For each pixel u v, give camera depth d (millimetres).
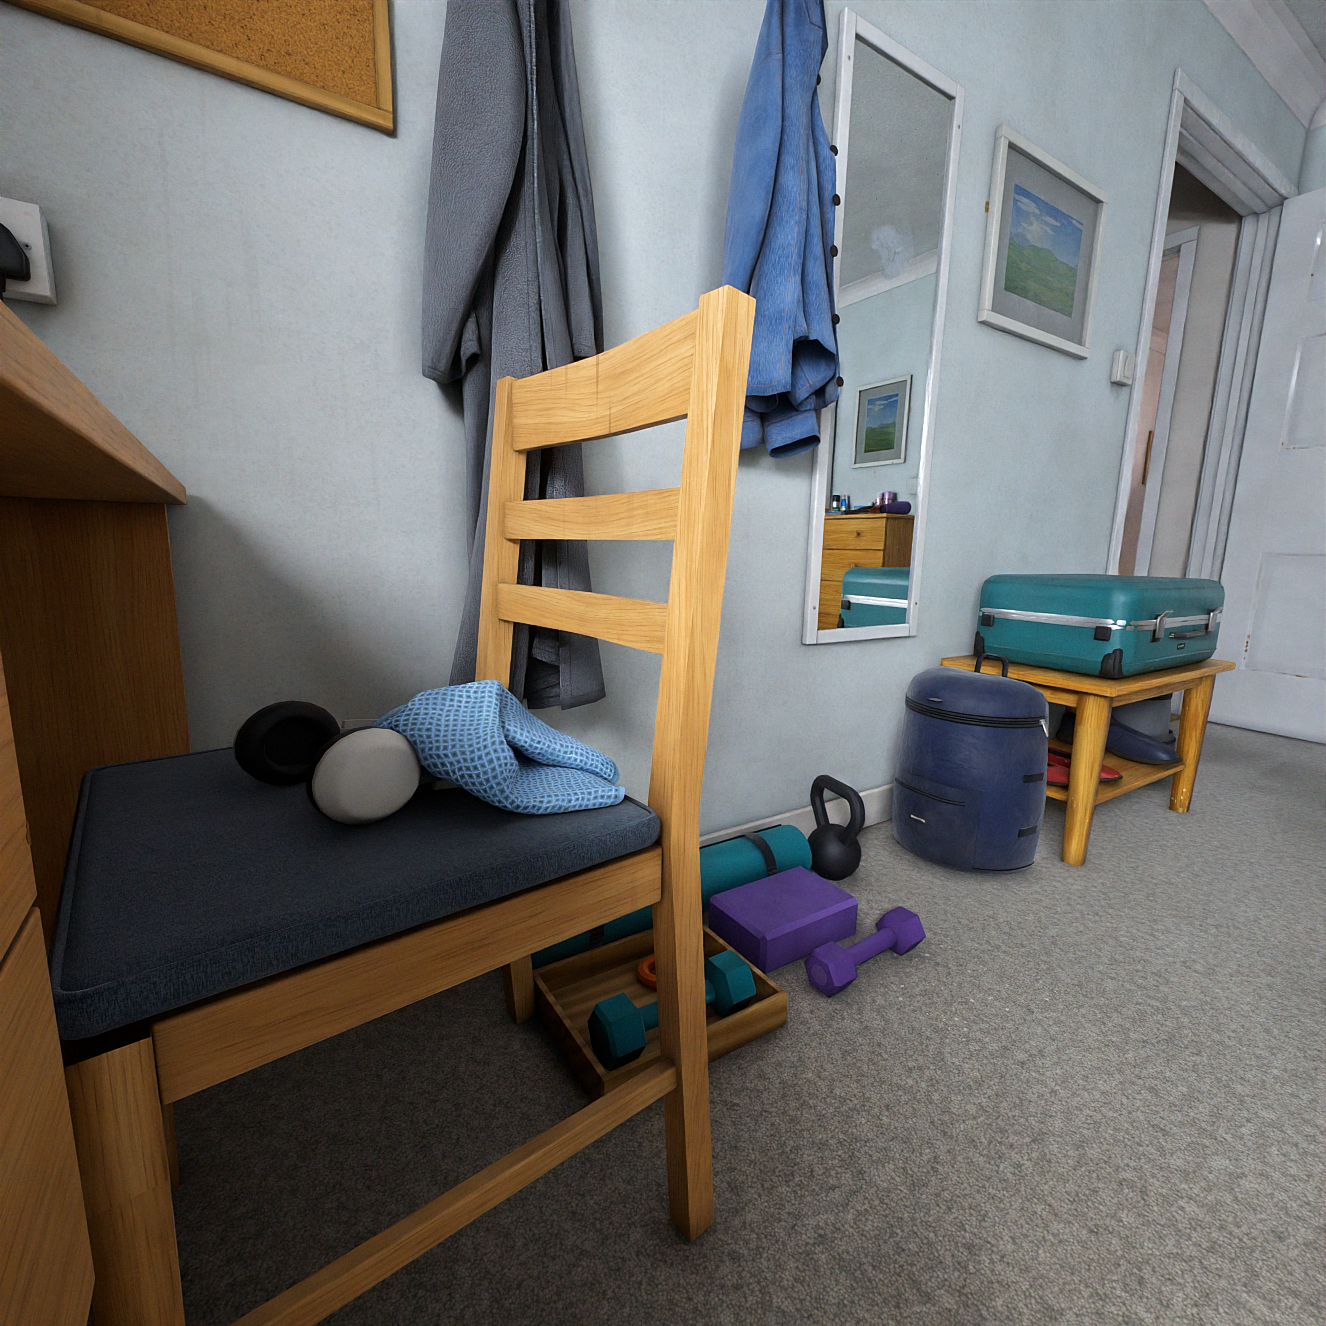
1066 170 1648
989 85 1473
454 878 428
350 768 458
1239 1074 873
